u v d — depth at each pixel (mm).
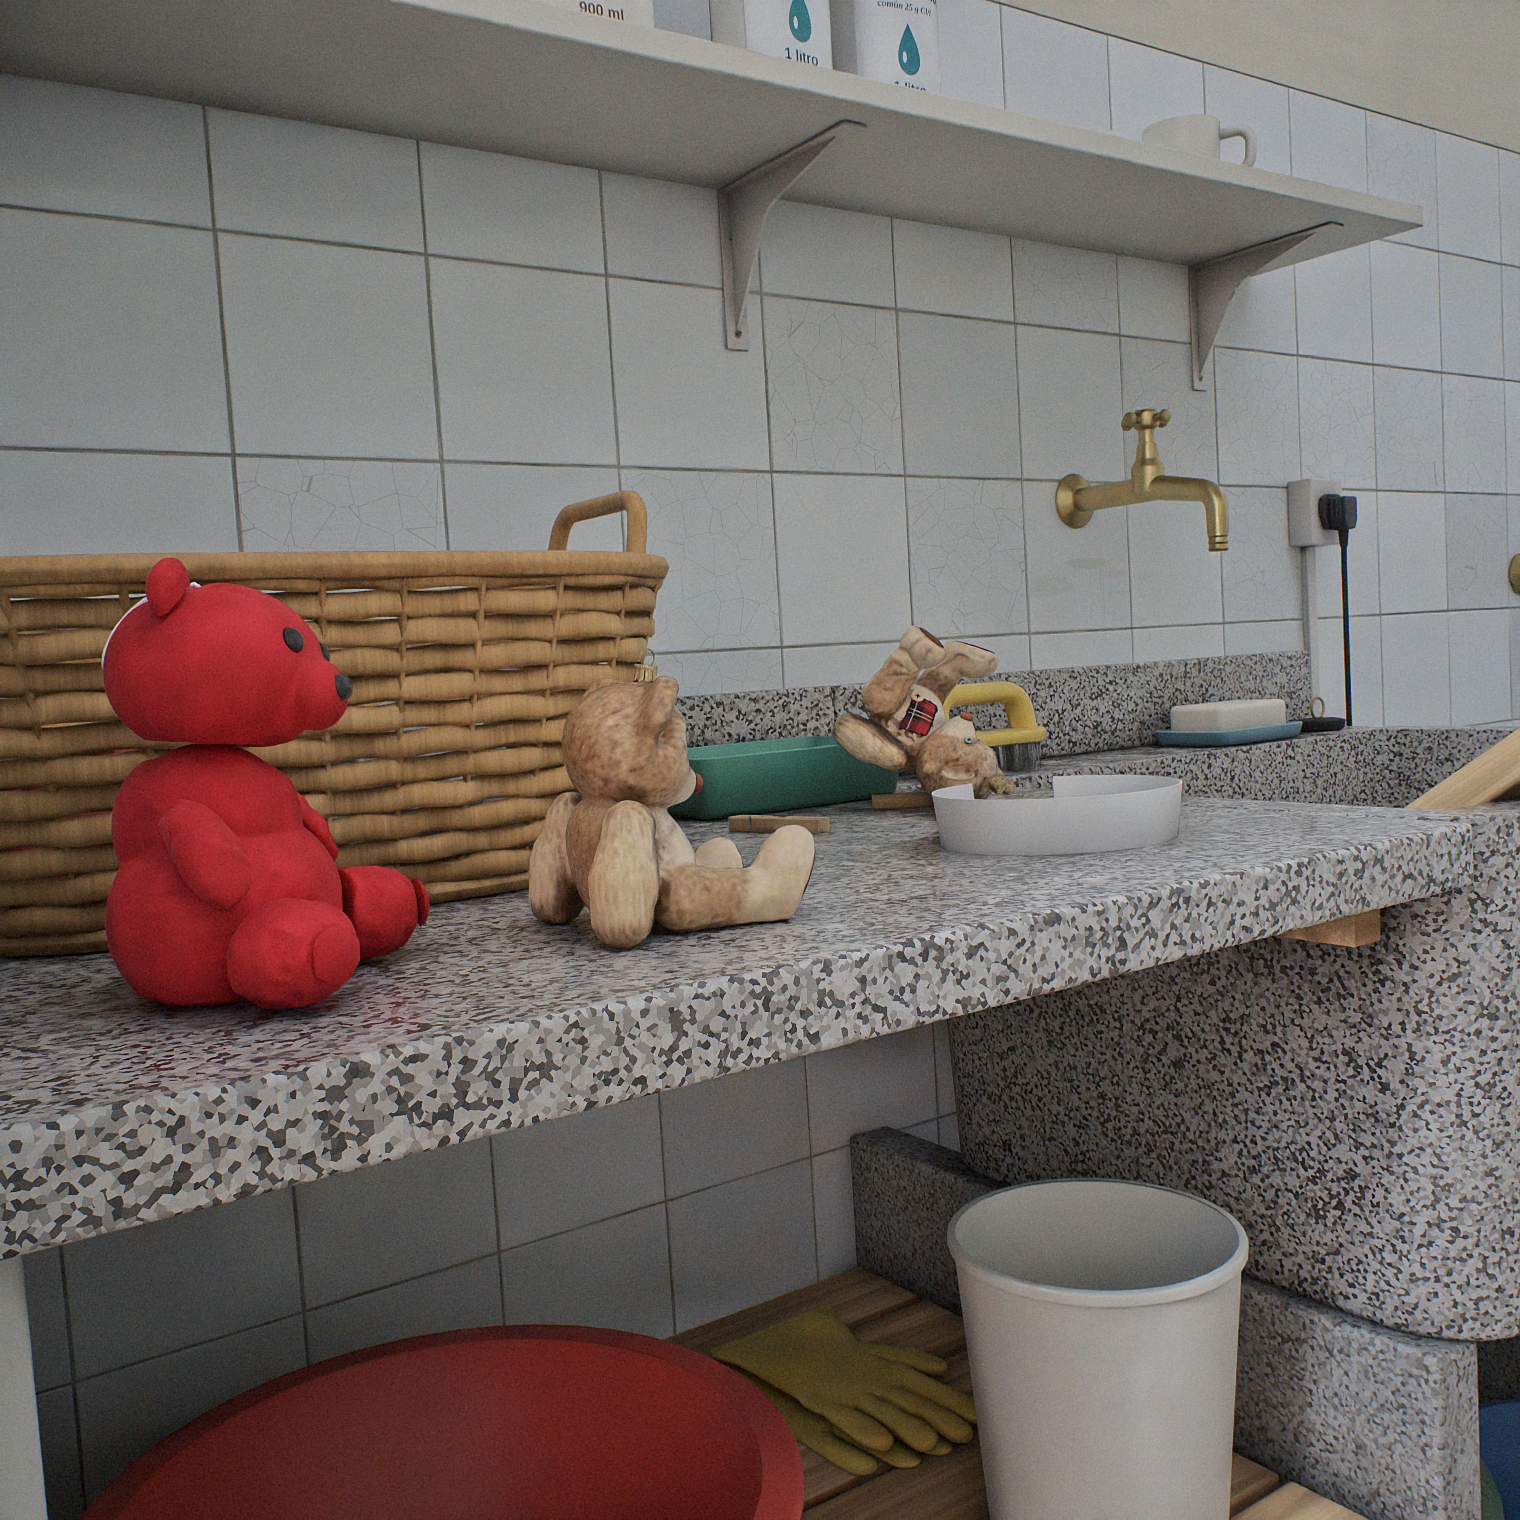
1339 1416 886
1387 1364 856
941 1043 1358
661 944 575
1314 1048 884
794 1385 1037
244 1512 788
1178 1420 771
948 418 1345
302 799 575
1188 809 914
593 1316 1151
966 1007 571
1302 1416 908
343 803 672
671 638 1178
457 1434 861
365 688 667
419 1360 868
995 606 1385
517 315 1094
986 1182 1145
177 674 492
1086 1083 1046
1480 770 866
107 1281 944
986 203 1272
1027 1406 787
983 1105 1141
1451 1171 834
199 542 966
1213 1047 948
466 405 1072
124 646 499
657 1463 823
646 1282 1179
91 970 592
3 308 897
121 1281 949
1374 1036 849
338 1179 1030
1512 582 1916
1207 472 1560
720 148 1096
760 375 1223
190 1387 975
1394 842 740
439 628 677
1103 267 1460
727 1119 1221
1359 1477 878
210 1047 452
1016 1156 1117
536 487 1106
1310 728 1522
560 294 1115
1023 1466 797
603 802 596
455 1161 1081
